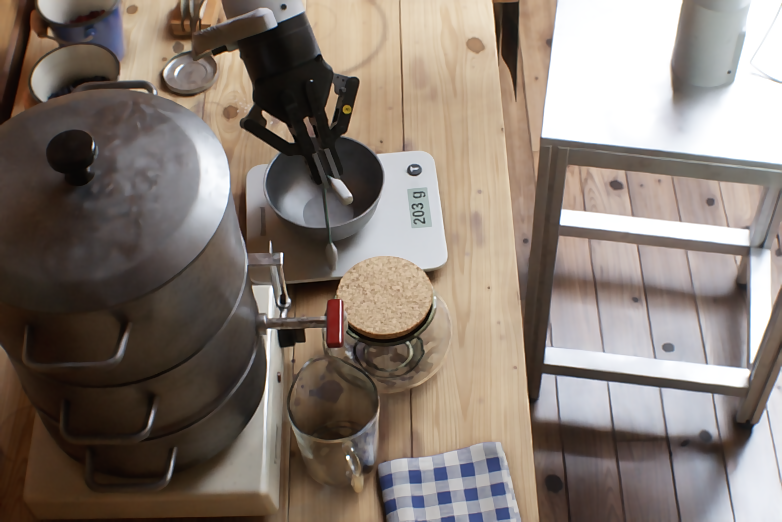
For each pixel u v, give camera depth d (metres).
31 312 0.986
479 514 1.275
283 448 1.335
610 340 2.345
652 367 2.146
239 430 1.239
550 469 2.193
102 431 1.142
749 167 1.679
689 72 1.732
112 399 1.094
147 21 1.727
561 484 2.175
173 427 1.154
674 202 2.532
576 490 2.167
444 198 1.527
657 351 2.327
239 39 1.166
